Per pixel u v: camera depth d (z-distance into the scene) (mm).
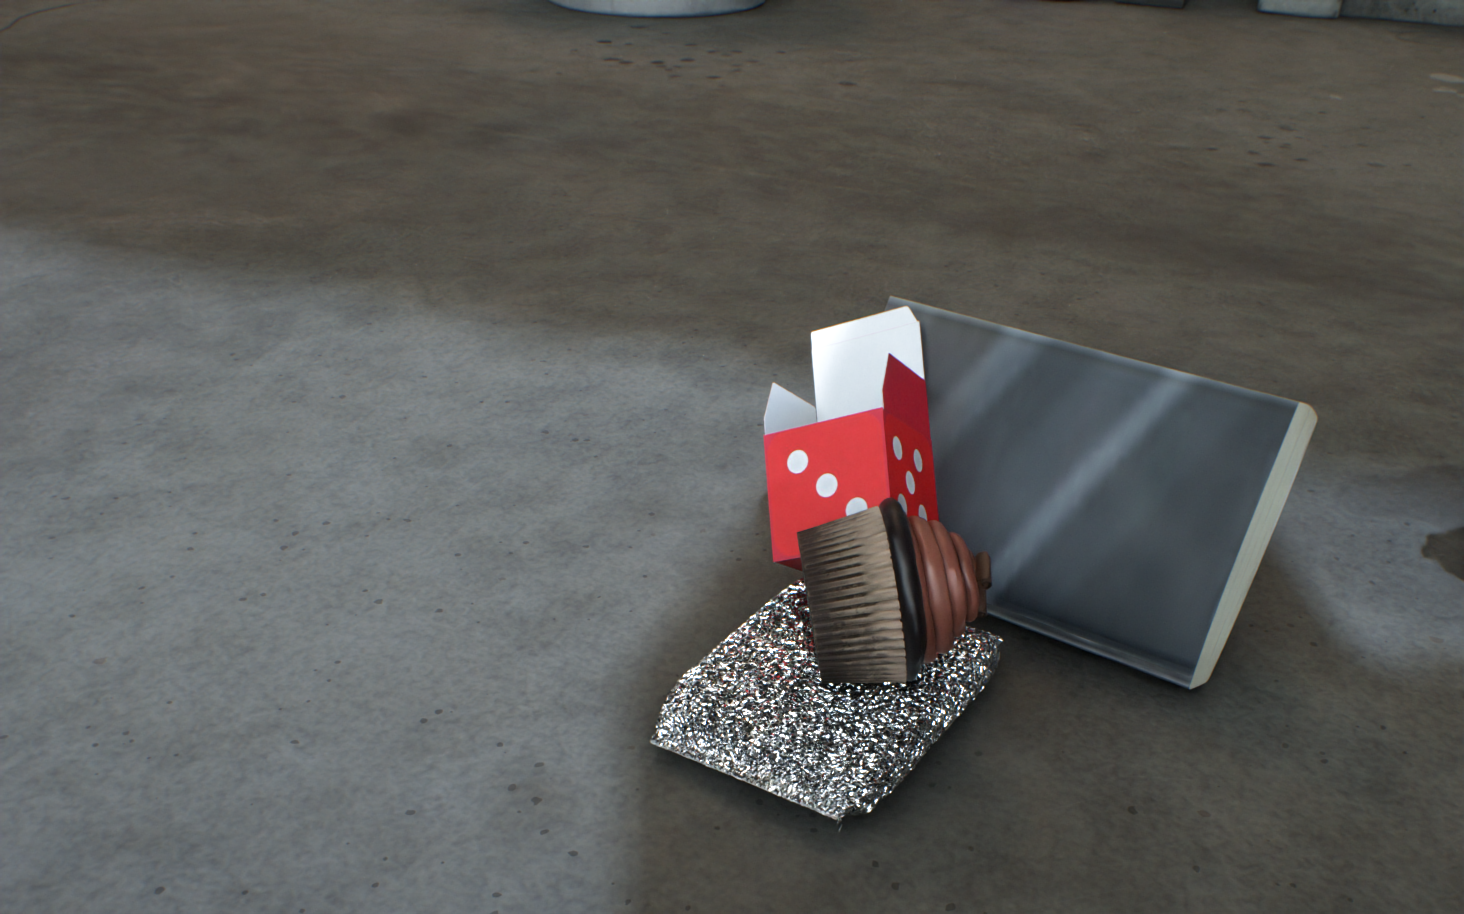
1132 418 503
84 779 451
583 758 468
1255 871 432
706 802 451
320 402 695
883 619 437
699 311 813
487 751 469
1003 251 920
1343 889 426
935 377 541
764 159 1088
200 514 598
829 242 925
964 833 442
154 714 481
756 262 888
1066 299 848
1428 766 478
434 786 454
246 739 471
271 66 1304
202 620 530
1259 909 418
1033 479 519
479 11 1560
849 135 1157
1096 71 1393
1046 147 1143
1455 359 786
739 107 1226
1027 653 528
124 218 923
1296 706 505
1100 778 467
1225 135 1194
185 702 487
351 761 463
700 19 1559
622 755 470
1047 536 515
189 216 931
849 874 425
